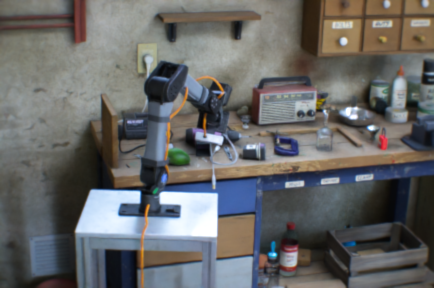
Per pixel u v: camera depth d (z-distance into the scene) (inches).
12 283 132.00
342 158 114.27
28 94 122.27
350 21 125.69
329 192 143.70
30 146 125.11
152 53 125.44
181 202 99.26
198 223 93.93
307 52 133.30
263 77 132.54
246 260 116.24
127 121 118.90
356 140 119.32
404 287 133.04
